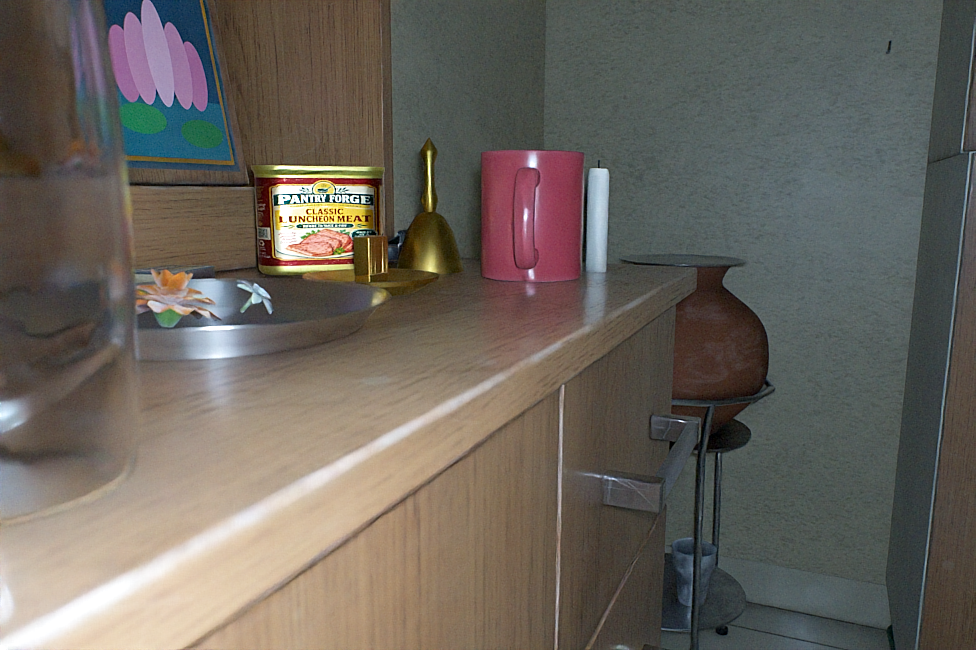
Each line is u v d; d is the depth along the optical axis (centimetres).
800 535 159.3
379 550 24.2
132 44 63.1
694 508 167.4
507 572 34.9
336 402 24.8
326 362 30.5
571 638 45.7
